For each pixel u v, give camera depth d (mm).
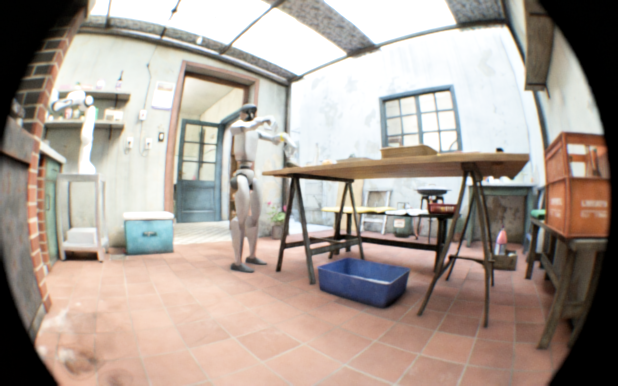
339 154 4404
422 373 543
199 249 2327
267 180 3348
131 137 2029
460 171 1110
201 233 3344
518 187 1828
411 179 3388
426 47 2967
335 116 4457
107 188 1869
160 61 2139
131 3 1582
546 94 884
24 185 412
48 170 932
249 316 1022
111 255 1637
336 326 948
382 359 670
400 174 1475
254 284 1466
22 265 334
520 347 455
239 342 787
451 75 2745
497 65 2130
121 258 1611
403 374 562
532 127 1647
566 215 360
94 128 1692
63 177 1146
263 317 1023
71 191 1421
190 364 589
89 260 1348
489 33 2064
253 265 1902
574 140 318
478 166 878
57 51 428
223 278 1530
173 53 2237
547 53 537
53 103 868
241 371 606
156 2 1843
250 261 1960
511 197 2228
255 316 1027
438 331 786
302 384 563
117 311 786
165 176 2347
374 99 3811
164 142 2326
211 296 1206
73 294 749
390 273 1391
